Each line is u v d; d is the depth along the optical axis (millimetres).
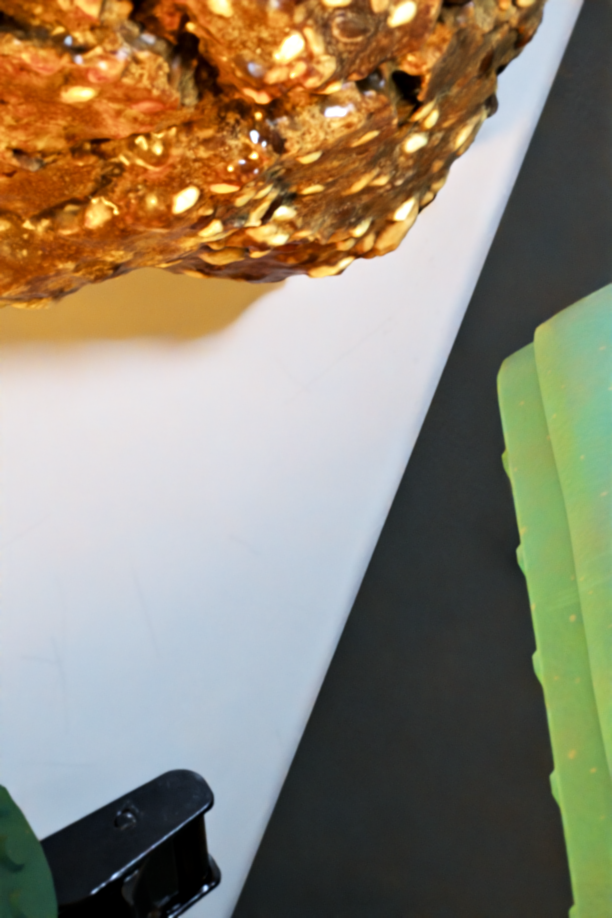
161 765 362
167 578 325
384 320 316
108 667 331
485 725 596
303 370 311
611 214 520
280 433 318
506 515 573
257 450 318
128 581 319
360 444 334
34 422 281
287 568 345
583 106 521
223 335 294
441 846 623
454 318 329
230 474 317
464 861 615
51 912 148
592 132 520
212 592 336
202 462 311
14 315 265
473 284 328
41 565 303
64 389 281
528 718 580
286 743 386
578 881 84
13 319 265
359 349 317
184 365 293
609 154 517
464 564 592
